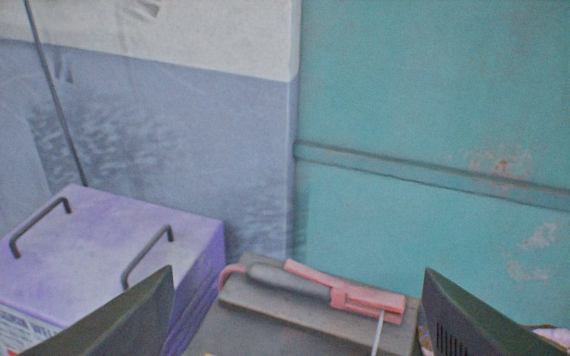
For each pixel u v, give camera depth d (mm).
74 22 895
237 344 615
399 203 925
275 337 624
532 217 842
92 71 946
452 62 747
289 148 895
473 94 762
